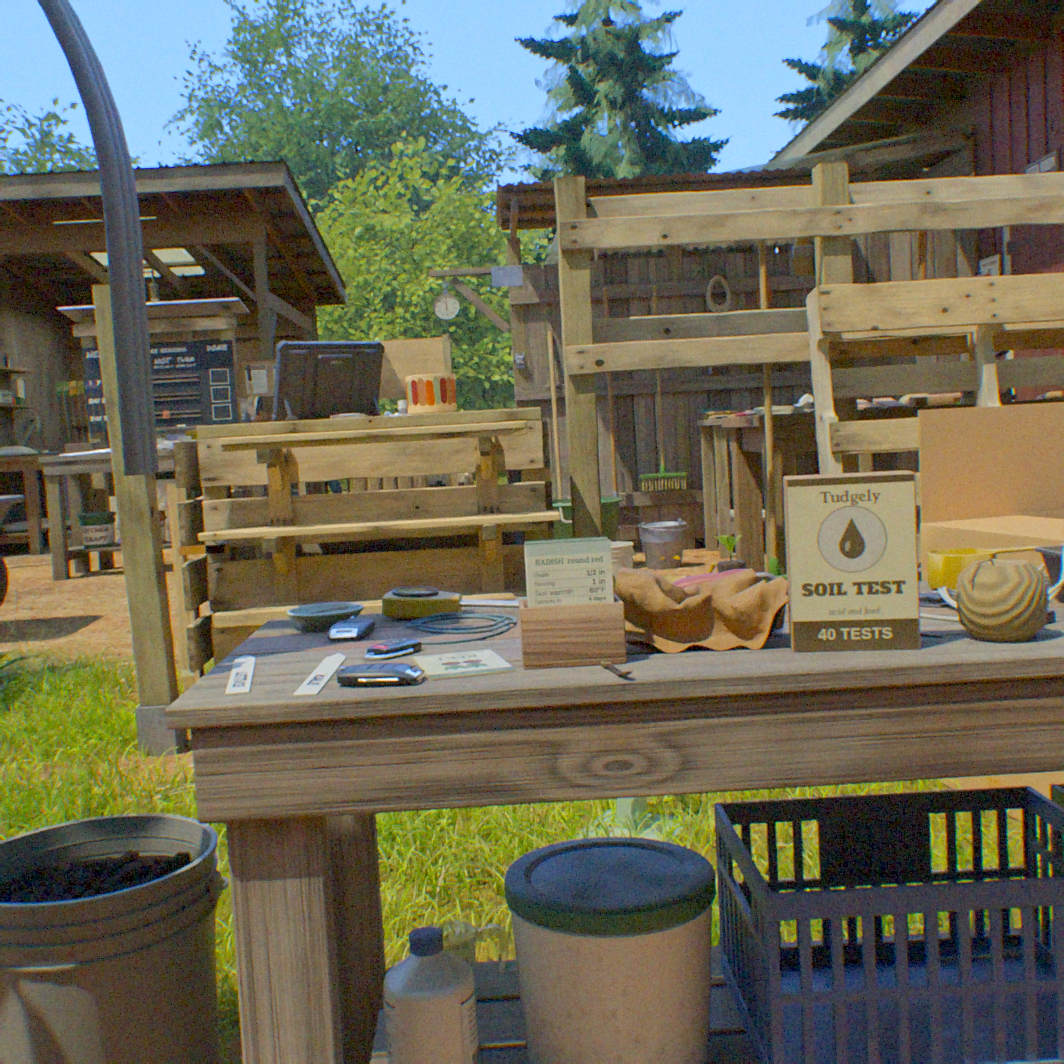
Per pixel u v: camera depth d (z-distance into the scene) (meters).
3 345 11.263
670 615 1.196
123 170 1.238
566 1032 1.229
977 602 1.138
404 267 21.025
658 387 7.708
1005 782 2.434
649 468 7.854
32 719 3.526
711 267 7.774
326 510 3.432
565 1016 1.226
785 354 3.640
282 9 31.407
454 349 20.659
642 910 1.196
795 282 7.753
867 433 3.367
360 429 3.421
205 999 1.419
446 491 3.436
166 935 1.352
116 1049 1.322
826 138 9.376
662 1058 1.222
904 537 1.122
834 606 1.138
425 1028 1.183
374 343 4.071
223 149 29.106
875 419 3.859
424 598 1.475
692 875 1.284
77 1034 1.307
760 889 1.218
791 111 29.448
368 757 1.069
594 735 1.072
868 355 3.646
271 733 1.066
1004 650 1.104
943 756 1.080
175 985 1.366
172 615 6.123
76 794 2.767
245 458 3.418
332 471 3.425
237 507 3.426
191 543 3.489
